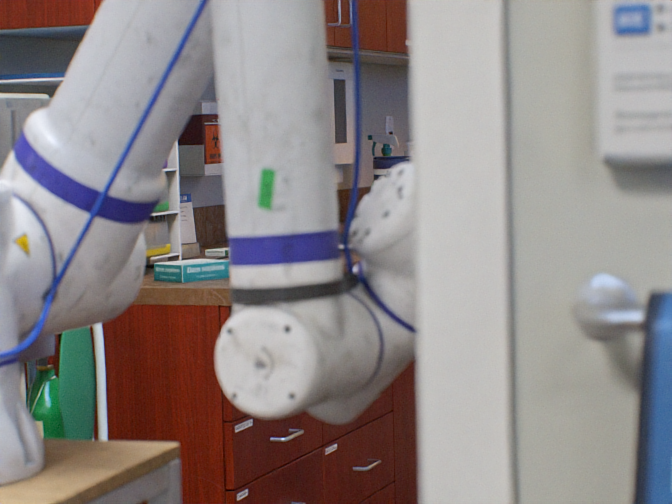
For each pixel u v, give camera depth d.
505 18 1.092
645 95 1.033
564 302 1.096
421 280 1.118
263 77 1.447
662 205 1.069
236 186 1.468
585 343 1.093
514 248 1.105
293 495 3.479
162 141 1.710
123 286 1.810
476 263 1.104
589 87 1.079
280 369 1.448
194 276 3.336
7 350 1.627
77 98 1.687
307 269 1.459
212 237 4.420
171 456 1.772
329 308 1.473
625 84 1.037
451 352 1.114
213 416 3.208
